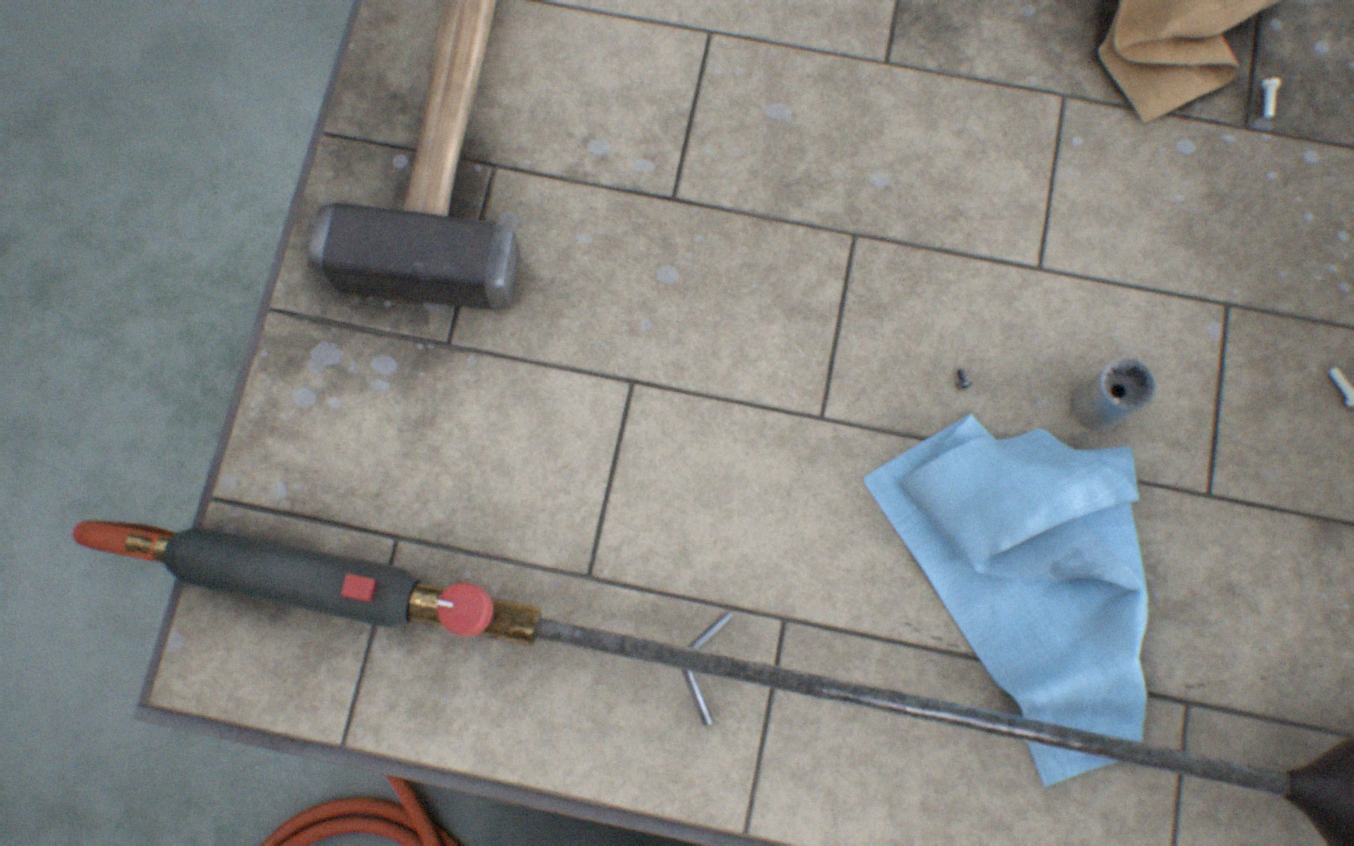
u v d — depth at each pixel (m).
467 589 0.603
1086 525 0.668
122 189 1.336
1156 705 0.646
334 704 0.649
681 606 0.661
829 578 0.663
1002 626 0.652
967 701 0.647
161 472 1.257
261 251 1.316
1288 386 0.688
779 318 0.701
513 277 0.694
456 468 0.681
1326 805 0.576
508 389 0.692
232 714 0.648
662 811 0.635
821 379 0.691
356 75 0.743
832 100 0.735
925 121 0.731
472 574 0.666
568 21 0.750
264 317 0.716
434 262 0.664
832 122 0.731
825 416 0.687
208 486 0.691
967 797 0.635
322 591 0.625
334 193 0.723
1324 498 0.672
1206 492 0.676
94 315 1.300
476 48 0.717
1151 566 0.664
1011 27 0.747
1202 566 0.663
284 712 0.648
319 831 1.147
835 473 0.678
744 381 0.691
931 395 0.689
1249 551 0.665
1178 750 0.597
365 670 0.654
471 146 0.730
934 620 0.657
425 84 0.741
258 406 0.691
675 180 0.724
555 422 0.687
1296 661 0.650
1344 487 0.673
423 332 0.701
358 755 0.654
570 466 0.681
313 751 0.655
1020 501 0.638
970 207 0.717
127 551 0.655
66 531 1.242
